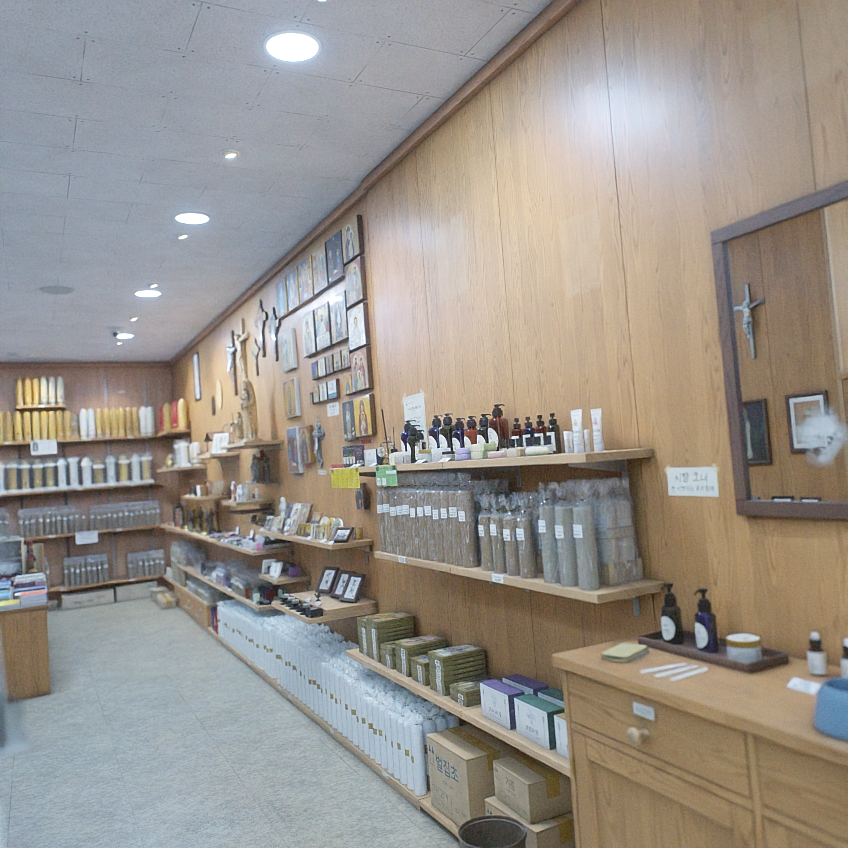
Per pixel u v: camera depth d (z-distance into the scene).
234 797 3.173
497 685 2.564
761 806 1.381
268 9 2.317
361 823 2.862
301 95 2.865
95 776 3.513
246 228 4.384
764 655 1.743
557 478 2.505
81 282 5.301
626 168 2.161
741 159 1.817
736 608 1.884
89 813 3.126
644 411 2.137
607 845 1.778
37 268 4.884
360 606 3.889
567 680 1.875
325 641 4.243
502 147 2.710
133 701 4.653
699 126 1.924
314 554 4.798
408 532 3.019
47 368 8.607
